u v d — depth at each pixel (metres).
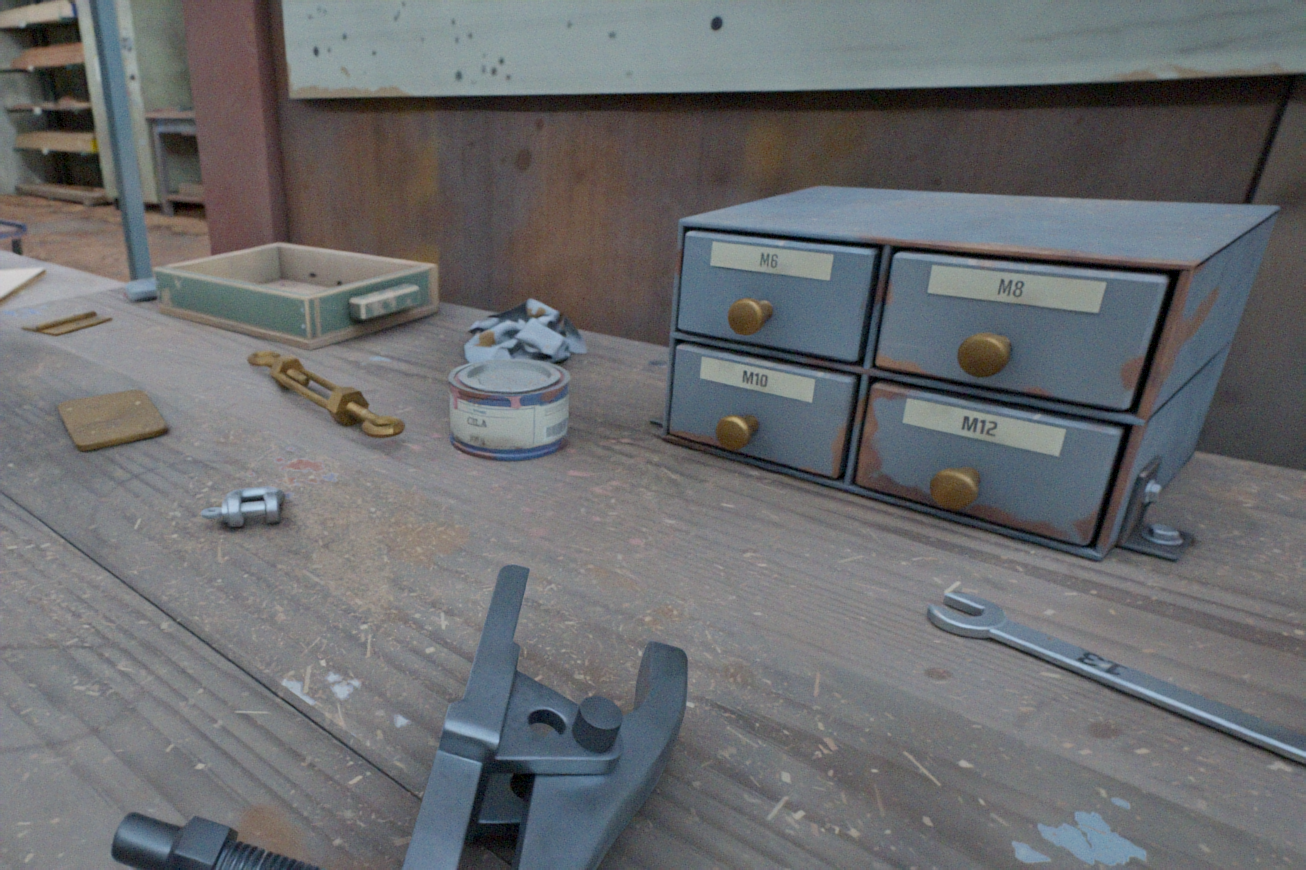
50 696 0.405
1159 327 0.463
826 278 0.520
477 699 0.299
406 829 0.325
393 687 0.401
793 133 0.742
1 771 0.362
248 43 1.170
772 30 0.709
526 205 0.960
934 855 0.305
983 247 0.463
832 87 0.689
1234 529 0.492
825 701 0.379
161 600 0.478
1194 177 0.576
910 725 0.363
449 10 0.930
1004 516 0.489
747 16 0.719
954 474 0.479
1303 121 0.538
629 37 0.796
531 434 0.614
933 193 0.628
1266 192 0.556
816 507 0.539
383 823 0.329
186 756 0.366
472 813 0.306
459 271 1.059
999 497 0.488
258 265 1.121
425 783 0.347
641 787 0.299
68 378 0.840
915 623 0.427
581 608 0.451
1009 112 0.634
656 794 0.336
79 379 0.836
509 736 0.297
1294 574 0.450
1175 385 0.463
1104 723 0.360
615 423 0.676
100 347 0.934
